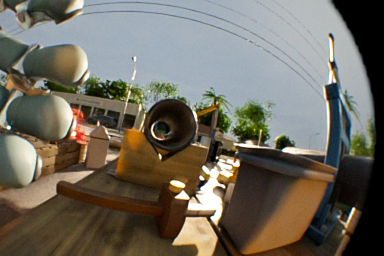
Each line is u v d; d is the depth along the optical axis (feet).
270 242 0.278
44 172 4.658
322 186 0.214
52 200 0.473
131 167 0.979
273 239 0.275
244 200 0.446
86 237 0.349
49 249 0.228
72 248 0.276
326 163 0.307
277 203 0.276
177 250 0.375
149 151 0.970
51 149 4.978
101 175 0.975
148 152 0.971
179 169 0.961
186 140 1.004
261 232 0.286
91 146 7.457
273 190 0.295
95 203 0.465
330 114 0.295
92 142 7.459
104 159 7.988
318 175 0.201
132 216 0.564
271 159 0.318
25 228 0.247
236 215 0.464
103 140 7.801
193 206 0.543
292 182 0.263
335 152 0.234
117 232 0.427
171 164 0.963
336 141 0.234
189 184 0.958
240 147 0.532
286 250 0.227
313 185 0.234
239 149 0.552
